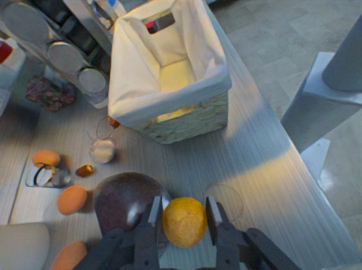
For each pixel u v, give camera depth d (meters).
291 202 0.218
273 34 1.478
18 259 0.248
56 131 0.429
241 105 0.303
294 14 1.508
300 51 1.317
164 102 0.176
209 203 0.138
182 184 0.272
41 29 0.246
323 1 1.474
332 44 1.260
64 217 0.309
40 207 0.336
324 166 0.937
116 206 0.164
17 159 0.395
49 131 0.437
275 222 0.214
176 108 0.193
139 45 0.311
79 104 0.450
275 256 0.088
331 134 0.997
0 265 0.224
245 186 0.243
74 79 0.349
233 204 0.237
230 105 0.309
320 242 0.194
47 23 0.274
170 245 0.238
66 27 0.325
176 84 0.348
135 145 0.334
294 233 0.204
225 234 0.102
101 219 0.158
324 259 0.187
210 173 0.266
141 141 0.333
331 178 0.904
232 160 0.265
